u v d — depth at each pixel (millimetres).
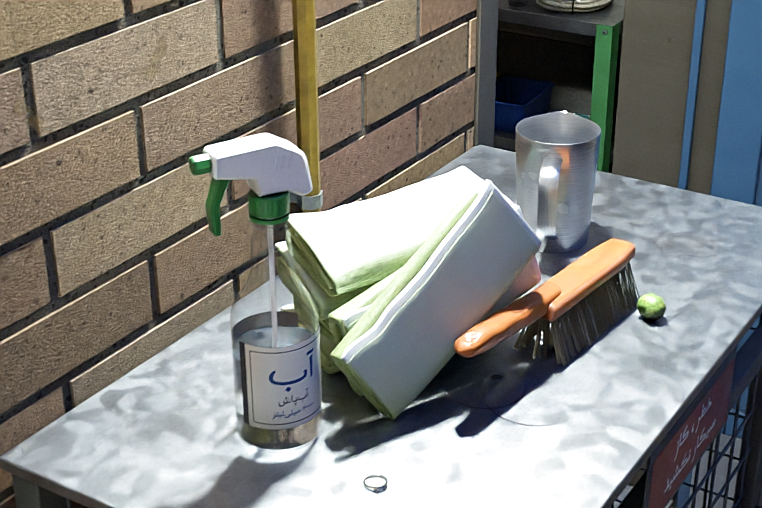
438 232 1107
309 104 1282
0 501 1093
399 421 1113
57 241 1075
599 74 2665
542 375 1178
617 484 1034
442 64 1552
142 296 1183
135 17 1094
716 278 1343
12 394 1071
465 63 1600
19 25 985
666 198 1521
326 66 1348
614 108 2914
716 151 2493
